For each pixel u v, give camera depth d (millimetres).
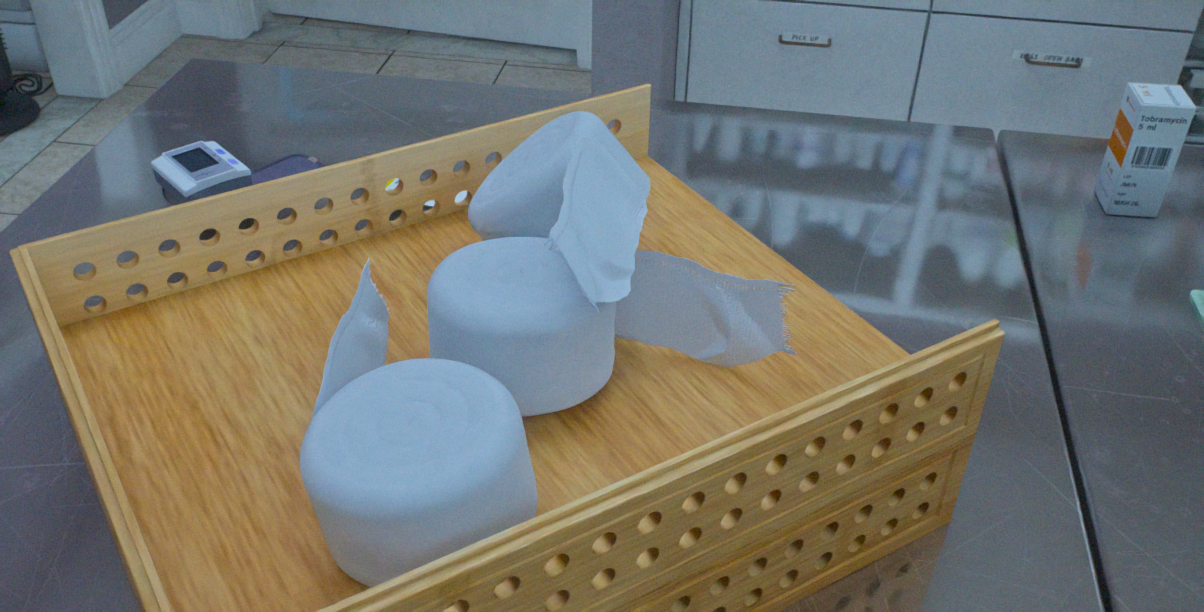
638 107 622
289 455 447
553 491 434
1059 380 601
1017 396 587
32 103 2779
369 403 398
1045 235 712
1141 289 667
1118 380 599
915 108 2328
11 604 470
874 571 493
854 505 460
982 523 516
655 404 475
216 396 474
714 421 467
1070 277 675
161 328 510
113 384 479
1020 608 478
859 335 515
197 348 499
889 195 747
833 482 442
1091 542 518
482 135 577
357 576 390
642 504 381
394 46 3137
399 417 391
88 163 761
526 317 433
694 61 2343
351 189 552
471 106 838
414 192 573
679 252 567
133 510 422
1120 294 662
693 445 456
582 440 457
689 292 485
